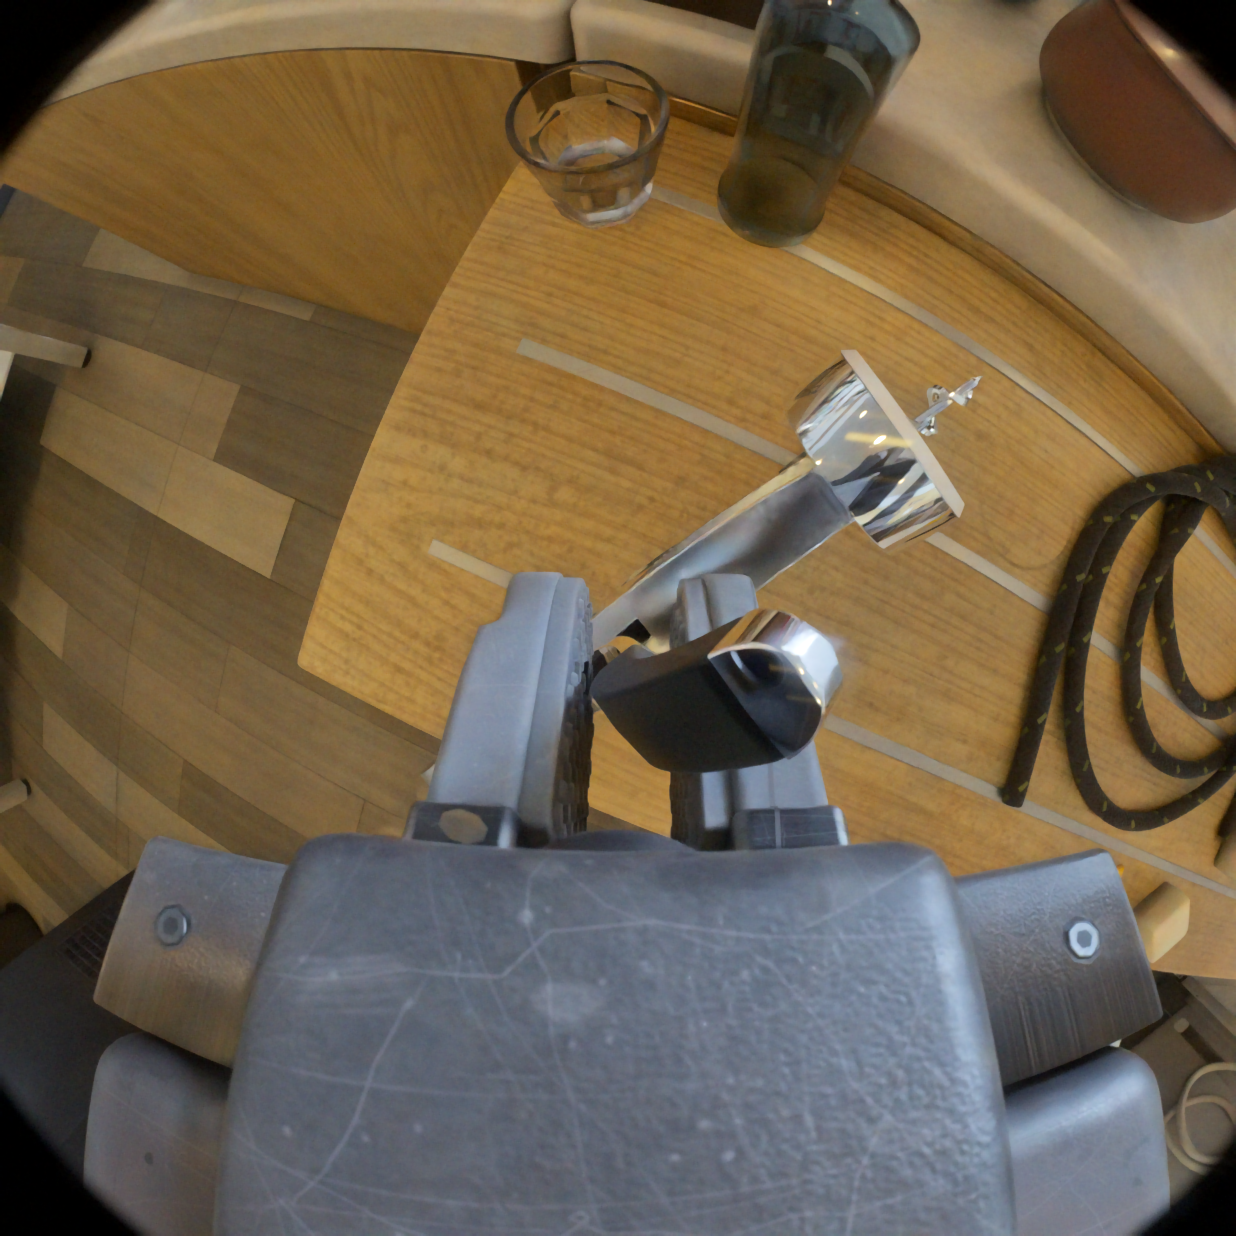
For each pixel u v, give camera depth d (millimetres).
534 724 67
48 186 352
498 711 67
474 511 212
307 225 467
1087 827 227
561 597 84
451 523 213
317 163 314
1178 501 197
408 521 213
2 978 436
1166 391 190
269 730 1008
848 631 217
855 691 220
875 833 228
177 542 961
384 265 553
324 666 220
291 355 914
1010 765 224
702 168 193
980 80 137
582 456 209
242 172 341
